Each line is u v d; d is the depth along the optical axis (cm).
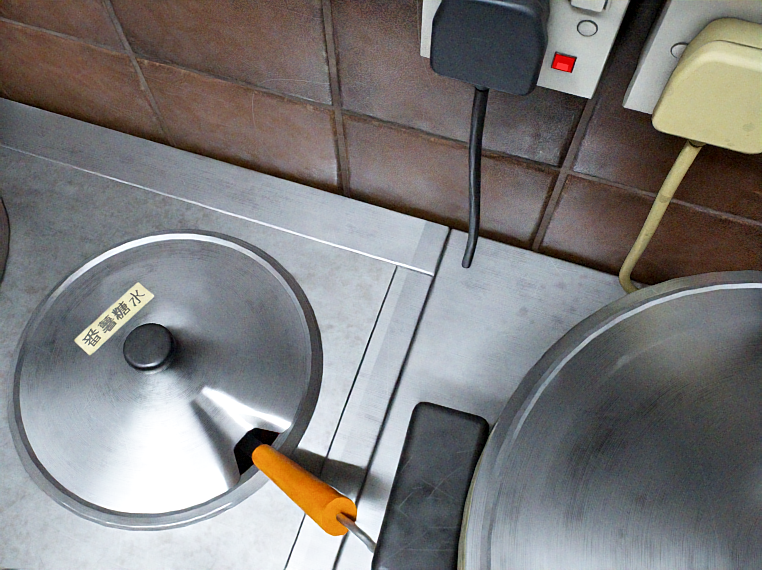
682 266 51.2
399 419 50.1
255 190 58.1
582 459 29.2
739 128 29.8
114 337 51.5
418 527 32.3
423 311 53.6
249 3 42.1
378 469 48.7
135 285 53.3
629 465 28.6
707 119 29.9
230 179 58.6
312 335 52.1
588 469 28.9
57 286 54.1
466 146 47.6
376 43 41.5
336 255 55.6
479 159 39.7
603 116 40.7
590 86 33.6
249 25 43.9
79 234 56.7
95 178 58.8
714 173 41.7
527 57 30.2
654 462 28.4
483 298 53.9
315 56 44.4
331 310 53.6
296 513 47.6
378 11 39.3
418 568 31.5
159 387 49.7
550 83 34.3
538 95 40.9
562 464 29.3
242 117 53.1
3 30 53.5
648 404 29.8
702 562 26.2
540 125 43.0
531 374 31.4
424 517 32.4
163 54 49.5
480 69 31.7
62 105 60.8
